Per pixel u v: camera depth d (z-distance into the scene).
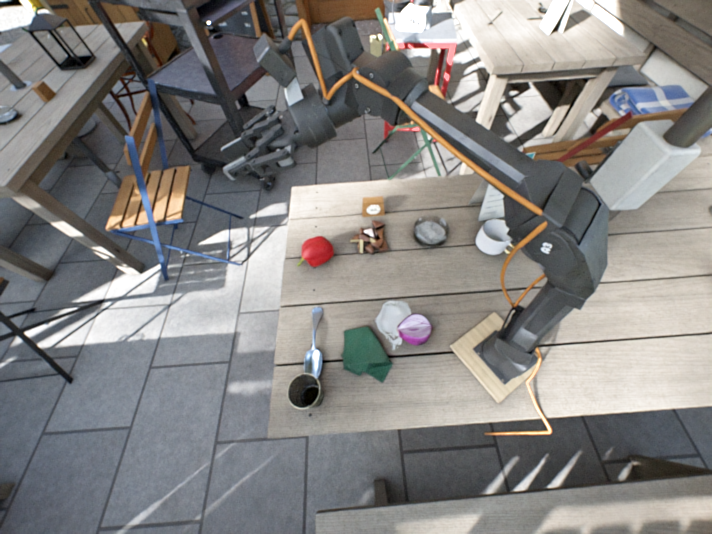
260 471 1.163
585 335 0.664
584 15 1.597
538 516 0.724
